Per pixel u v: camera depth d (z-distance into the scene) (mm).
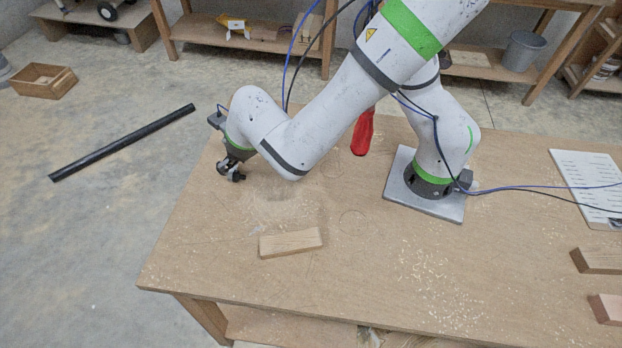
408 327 723
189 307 968
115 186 1952
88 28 3107
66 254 1664
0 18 2757
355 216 903
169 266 782
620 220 930
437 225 899
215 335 1259
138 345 1419
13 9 2852
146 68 2743
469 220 916
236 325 1293
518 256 851
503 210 945
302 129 627
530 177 1034
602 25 2532
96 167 2036
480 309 757
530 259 848
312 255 821
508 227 908
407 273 804
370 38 529
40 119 2281
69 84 2494
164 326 1474
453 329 726
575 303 779
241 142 735
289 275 784
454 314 747
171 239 828
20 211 1808
